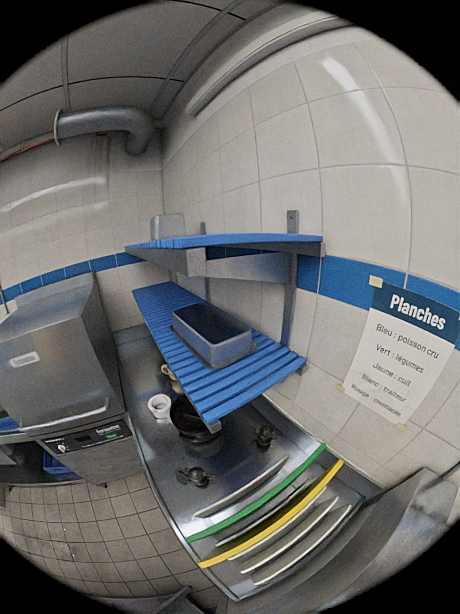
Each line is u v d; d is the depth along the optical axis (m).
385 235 0.228
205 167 0.634
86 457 0.670
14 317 0.569
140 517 0.662
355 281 0.313
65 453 0.589
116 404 0.701
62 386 0.534
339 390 0.393
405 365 0.233
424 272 0.178
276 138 0.332
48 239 0.804
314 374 0.466
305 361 0.464
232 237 0.222
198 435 0.569
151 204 1.137
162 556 0.371
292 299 0.466
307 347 0.471
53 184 0.677
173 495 0.404
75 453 0.626
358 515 0.207
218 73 0.280
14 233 0.614
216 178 0.599
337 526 0.206
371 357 0.307
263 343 0.551
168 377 1.001
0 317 0.674
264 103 0.290
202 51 0.225
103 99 0.421
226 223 0.636
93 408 0.638
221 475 0.488
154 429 0.676
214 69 0.311
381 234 0.235
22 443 0.731
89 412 0.573
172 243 0.214
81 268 1.013
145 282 1.313
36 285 0.836
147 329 1.421
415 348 0.212
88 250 1.004
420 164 0.104
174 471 0.498
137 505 0.758
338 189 0.275
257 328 0.649
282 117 0.282
